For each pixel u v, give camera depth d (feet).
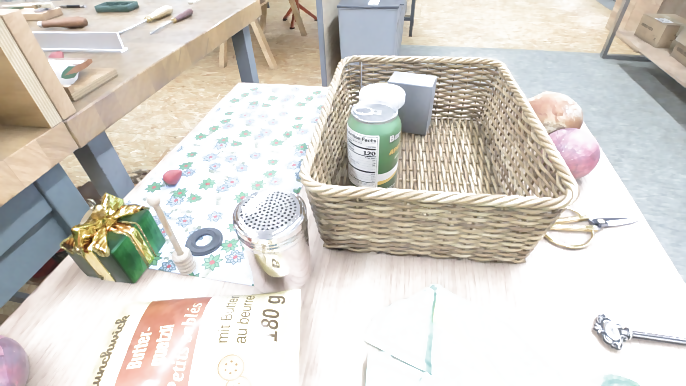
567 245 1.293
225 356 0.898
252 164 1.780
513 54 9.459
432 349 0.988
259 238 0.993
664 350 1.001
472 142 1.850
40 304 1.195
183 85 8.613
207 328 0.946
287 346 0.974
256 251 1.032
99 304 1.190
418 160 1.721
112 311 1.081
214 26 2.489
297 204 1.083
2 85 1.250
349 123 1.345
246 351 0.915
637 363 0.978
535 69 8.639
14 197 1.310
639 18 9.350
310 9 13.915
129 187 1.993
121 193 1.939
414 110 1.818
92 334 1.106
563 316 1.098
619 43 9.949
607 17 11.989
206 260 1.318
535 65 8.834
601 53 9.094
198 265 1.301
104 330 1.033
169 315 0.988
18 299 3.477
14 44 1.179
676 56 7.067
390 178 1.453
